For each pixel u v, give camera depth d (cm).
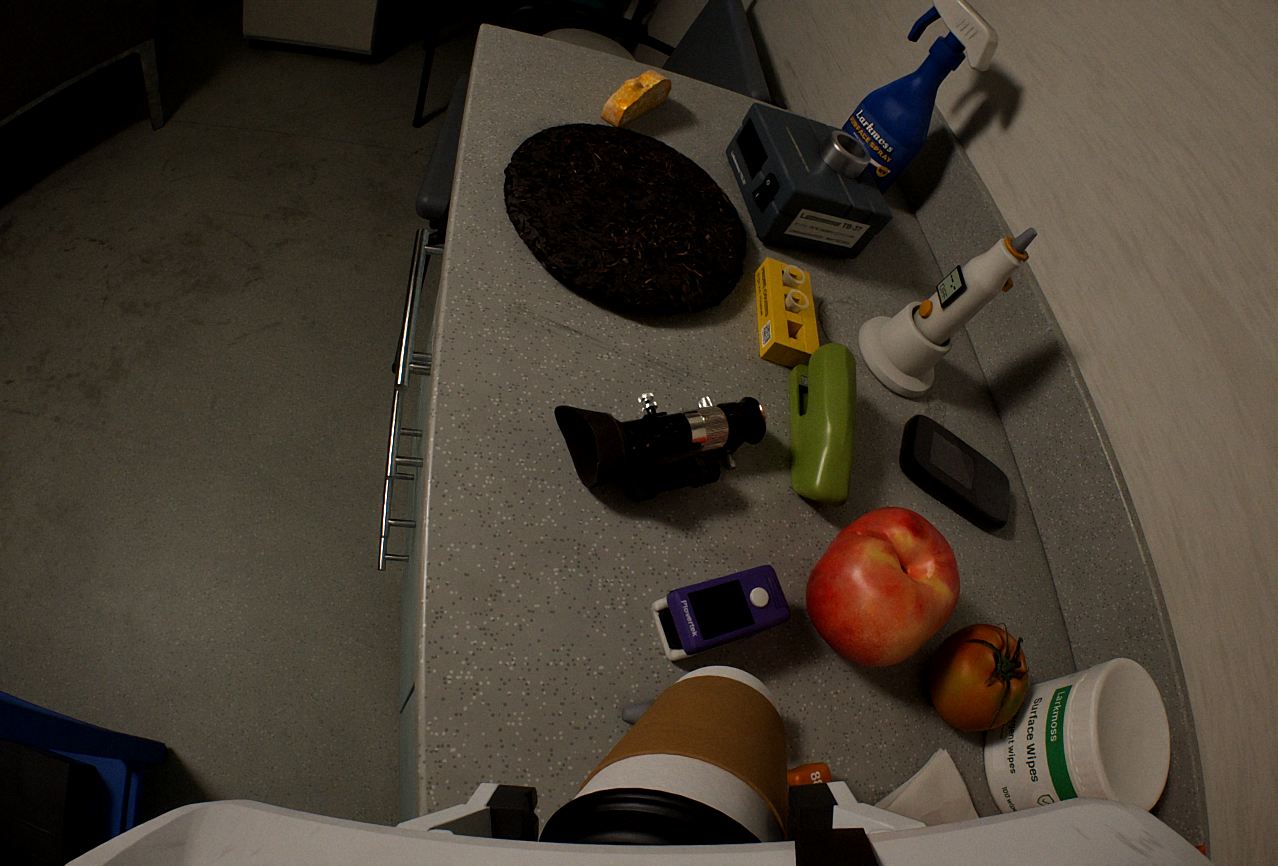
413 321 52.2
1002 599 45.4
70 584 90.5
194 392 117.3
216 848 9.3
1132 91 44.4
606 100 58.3
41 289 111.8
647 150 52.4
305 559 111.2
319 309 137.4
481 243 43.9
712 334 47.5
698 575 37.4
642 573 36.2
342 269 144.8
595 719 31.1
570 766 29.5
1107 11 45.7
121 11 106.6
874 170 64.4
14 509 91.0
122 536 98.8
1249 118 33.8
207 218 137.3
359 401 130.7
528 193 45.3
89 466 101.5
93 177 129.6
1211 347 38.4
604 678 32.4
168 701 89.4
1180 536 39.5
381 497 122.7
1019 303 55.1
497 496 35.3
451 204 45.8
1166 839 7.9
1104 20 46.2
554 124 53.6
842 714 36.0
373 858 10.0
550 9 115.1
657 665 33.8
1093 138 48.8
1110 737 30.8
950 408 54.1
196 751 87.5
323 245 146.0
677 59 115.3
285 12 160.0
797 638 37.6
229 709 93.3
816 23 93.7
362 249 149.6
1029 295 54.0
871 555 33.7
